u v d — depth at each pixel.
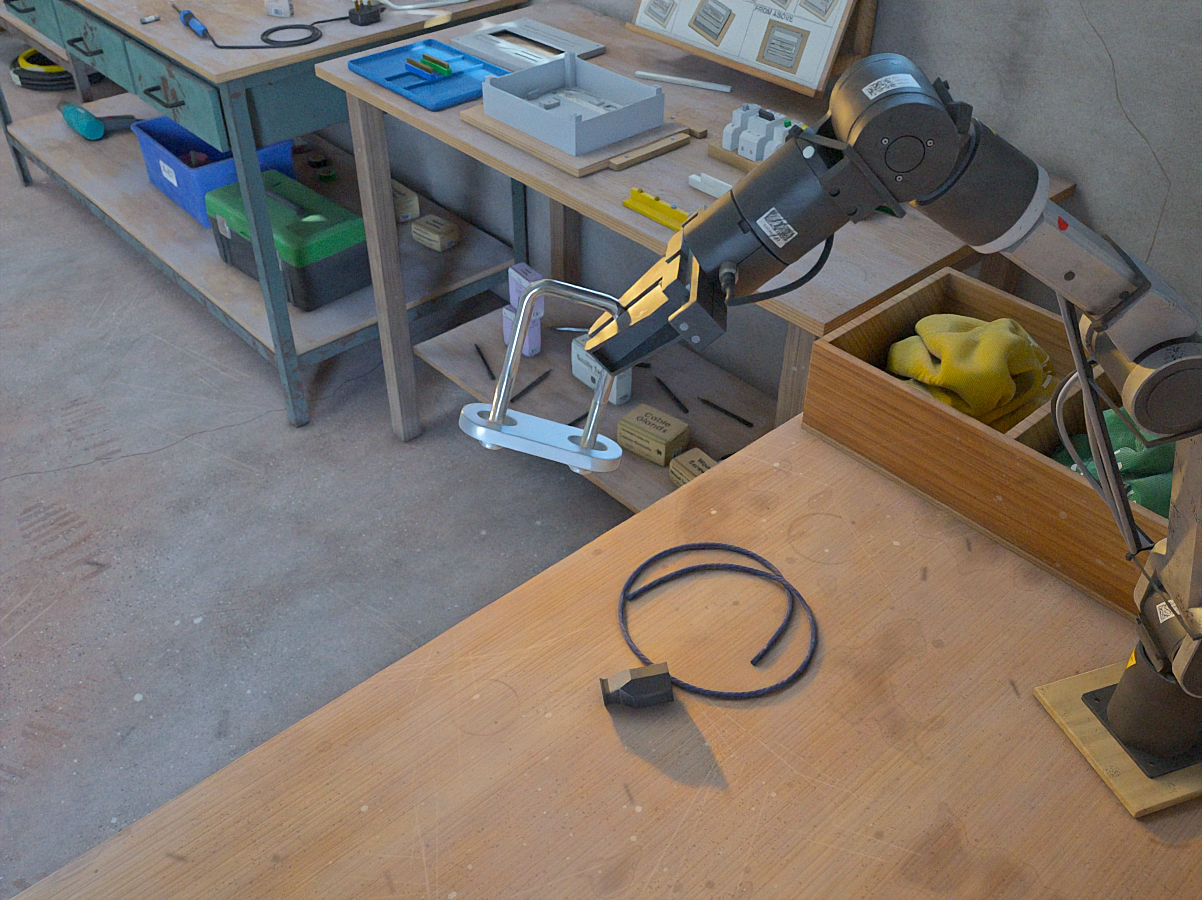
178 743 1.928
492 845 0.887
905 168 0.602
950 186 0.620
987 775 0.938
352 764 0.946
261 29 2.256
